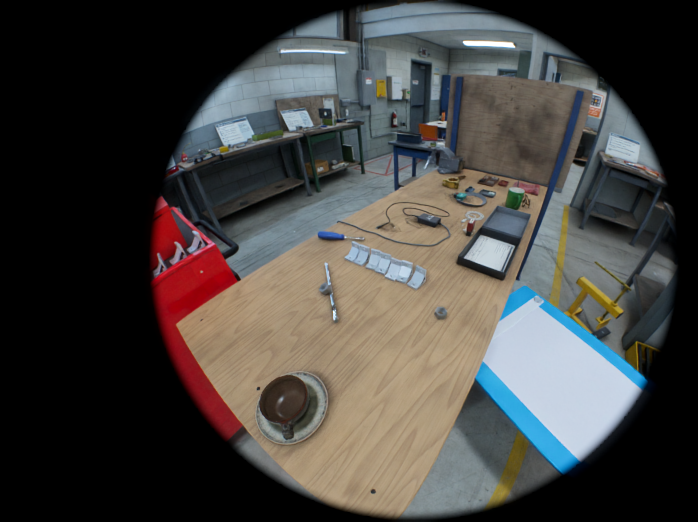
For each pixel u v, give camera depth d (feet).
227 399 1.378
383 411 1.418
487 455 3.359
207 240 2.168
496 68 18.513
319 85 10.982
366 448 1.242
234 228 8.730
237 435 3.312
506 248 2.859
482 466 3.229
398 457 1.211
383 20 10.409
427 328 1.935
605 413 2.336
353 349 1.765
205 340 1.725
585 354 3.014
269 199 10.921
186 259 1.914
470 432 3.655
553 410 2.448
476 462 3.281
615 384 2.621
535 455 3.298
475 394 4.180
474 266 2.506
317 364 1.653
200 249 2.043
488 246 2.884
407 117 18.289
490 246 2.886
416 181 4.720
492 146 5.045
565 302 6.033
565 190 12.907
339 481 1.087
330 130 10.618
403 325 1.954
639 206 9.245
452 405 1.456
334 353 1.731
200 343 1.696
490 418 3.832
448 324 1.972
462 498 2.850
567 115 3.952
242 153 7.824
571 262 7.447
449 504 2.781
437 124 15.508
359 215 3.497
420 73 18.238
